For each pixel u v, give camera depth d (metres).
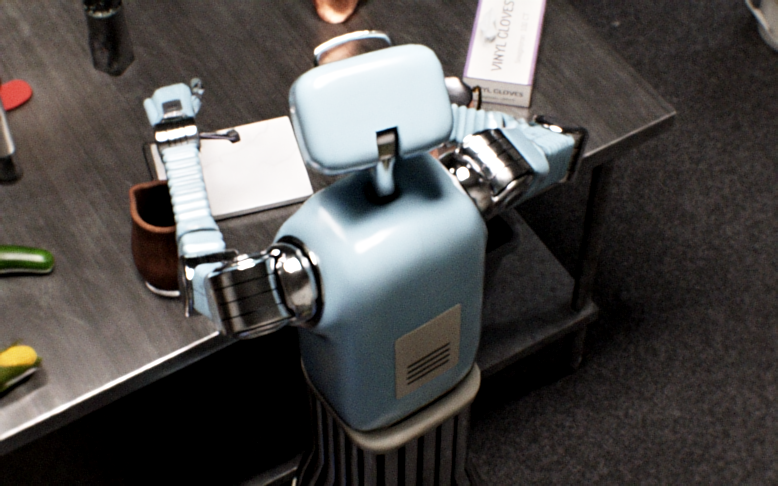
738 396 3.402
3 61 2.855
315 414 2.268
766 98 3.976
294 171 2.654
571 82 2.814
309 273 1.902
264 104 2.783
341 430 2.184
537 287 3.295
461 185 1.991
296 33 2.899
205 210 2.302
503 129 2.087
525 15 2.836
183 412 3.100
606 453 3.313
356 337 1.933
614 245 3.673
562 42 2.880
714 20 4.161
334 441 2.262
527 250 3.358
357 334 1.928
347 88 1.788
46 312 2.492
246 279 1.886
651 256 3.651
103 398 2.415
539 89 2.803
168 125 2.380
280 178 2.644
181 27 2.910
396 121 1.801
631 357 3.469
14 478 3.007
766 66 4.050
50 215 2.621
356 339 1.936
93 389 2.398
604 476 3.277
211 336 2.461
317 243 1.896
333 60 2.853
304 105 1.792
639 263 3.638
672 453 3.312
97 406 2.421
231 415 3.095
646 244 3.674
